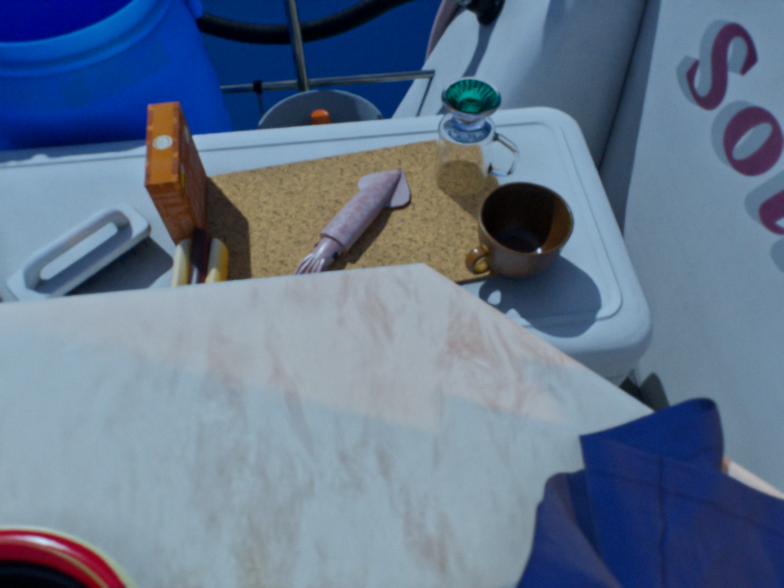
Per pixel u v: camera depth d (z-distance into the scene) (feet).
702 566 1.007
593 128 3.974
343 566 1.066
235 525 1.103
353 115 4.357
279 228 2.628
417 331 1.309
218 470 1.155
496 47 3.862
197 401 1.229
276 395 1.234
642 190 3.663
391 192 2.684
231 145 2.905
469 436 1.187
